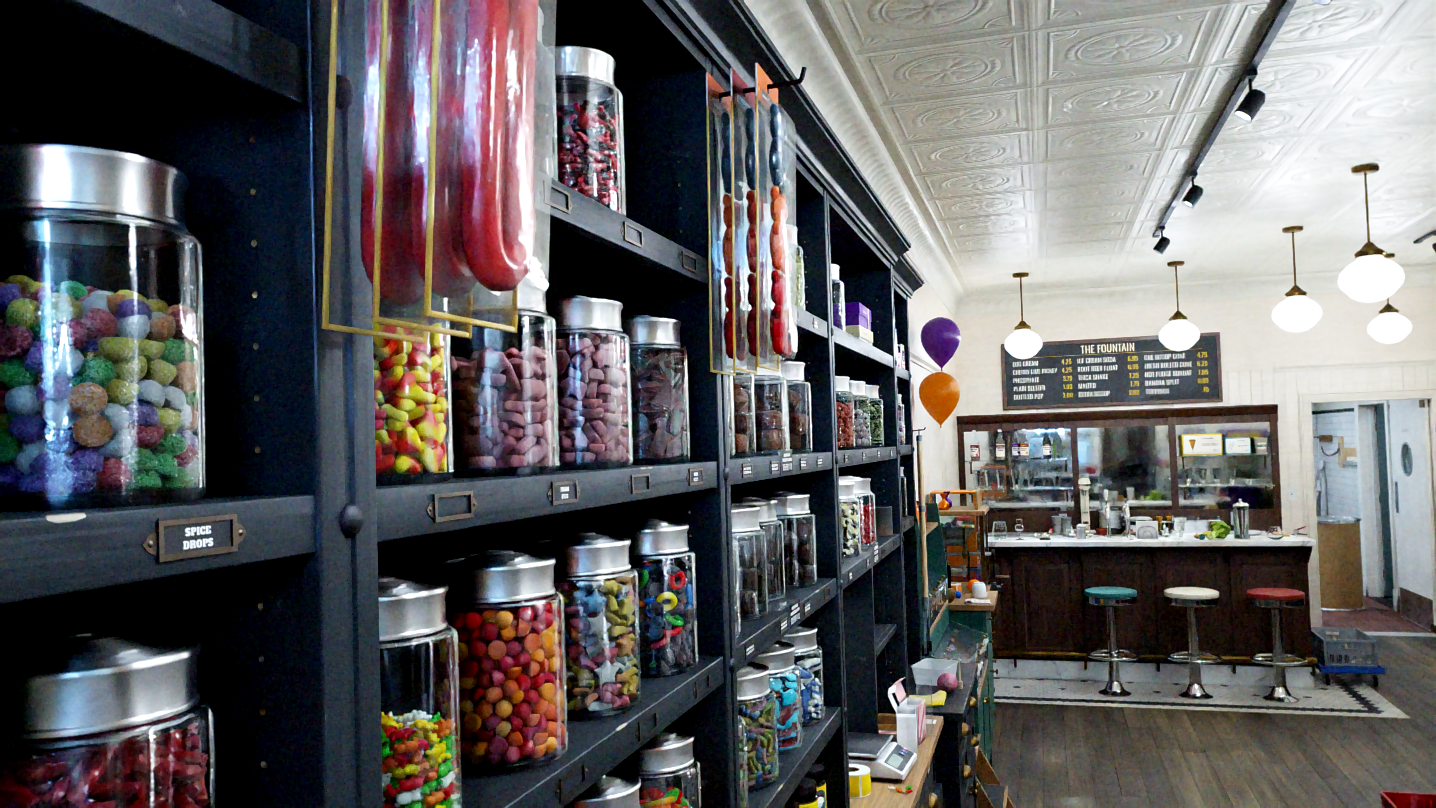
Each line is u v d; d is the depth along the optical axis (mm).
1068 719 6918
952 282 9039
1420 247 8257
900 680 3278
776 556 2171
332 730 726
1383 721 6639
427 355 914
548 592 1098
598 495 1184
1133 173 5613
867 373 3640
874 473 3626
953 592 6092
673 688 1405
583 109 1281
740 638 1751
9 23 623
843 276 3672
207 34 646
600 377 1275
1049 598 8079
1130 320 10006
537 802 1016
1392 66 4061
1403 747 6093
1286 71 4067
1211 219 6913
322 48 744
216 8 654
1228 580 7739
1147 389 9927
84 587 548
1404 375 9338
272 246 738
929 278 8098
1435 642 8969
